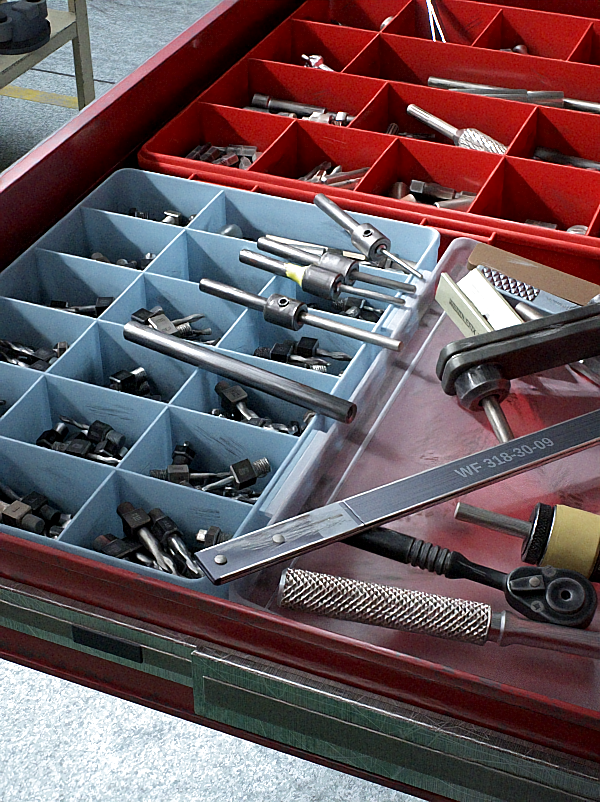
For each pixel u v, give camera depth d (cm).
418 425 58.3
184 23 328.4
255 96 79.4
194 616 43.1
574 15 86.3
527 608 45.7
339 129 72.5
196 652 42.5
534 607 45.5
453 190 71.2
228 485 52.6
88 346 57.8
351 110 78.9
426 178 72.0
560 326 54.4
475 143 74.0
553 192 69.6
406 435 57.7
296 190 67.4
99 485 50.9
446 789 41.2
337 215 64.2
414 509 48.2
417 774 41.3
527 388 60.4
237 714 43.2
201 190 67.9
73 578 44.4
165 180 68.4
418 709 41.2
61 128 67.2
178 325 60.3
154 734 157.0
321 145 73.4
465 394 53.6
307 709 41.6
